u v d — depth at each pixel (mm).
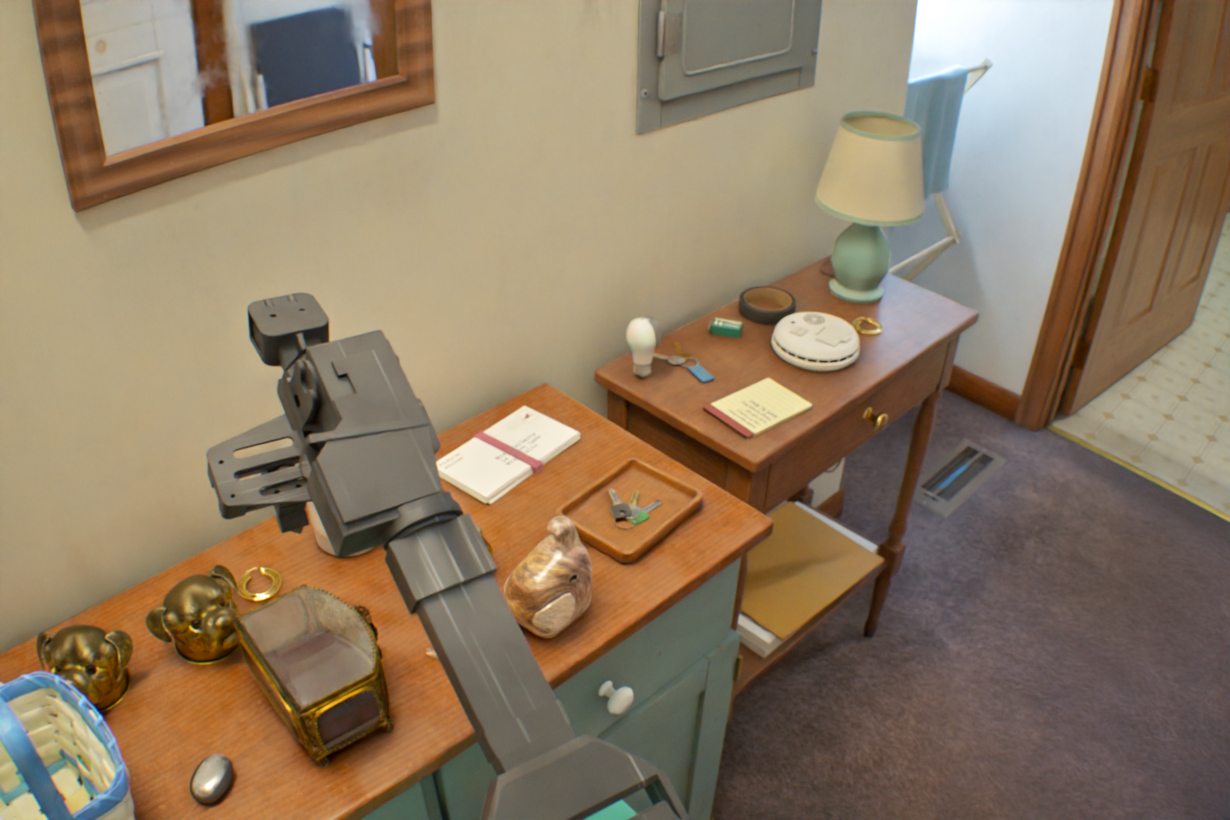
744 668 1661
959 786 1708
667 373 1397
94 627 859
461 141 1091
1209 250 2938
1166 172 2362
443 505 497
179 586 903
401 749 843
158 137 827
